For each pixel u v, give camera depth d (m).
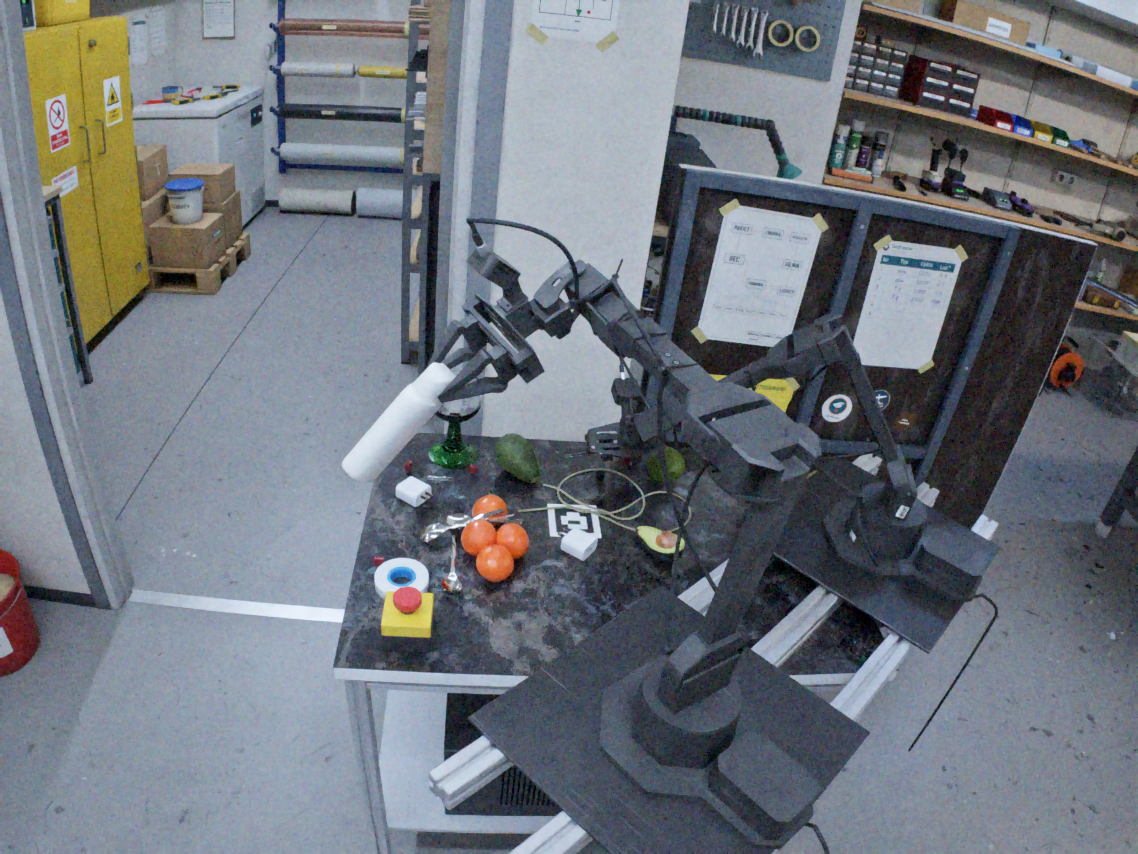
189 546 2.197
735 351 1.638
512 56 1.250
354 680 1.048
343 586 2.160
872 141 3.462
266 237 4.447
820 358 1.120
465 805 1.362
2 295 1.401
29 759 1.494
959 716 1.981
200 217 3.589
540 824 1.388
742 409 0.746
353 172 4.878
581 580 1.215
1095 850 1.596
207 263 3.607
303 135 4.707
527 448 1.398
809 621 1.133
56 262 2.532
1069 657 2.206
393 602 1.028
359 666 1.014
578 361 1.597
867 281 1.558
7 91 1.208
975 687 2.079
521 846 0.783
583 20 1.221
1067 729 1.948
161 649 1.857
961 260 1.537
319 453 2.682
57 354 1.549
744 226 1.480
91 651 1.802
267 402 2.918
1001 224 1.478
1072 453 3.386
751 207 1.459
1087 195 3.624
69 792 1.454
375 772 1.173
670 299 1.540
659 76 1.283
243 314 3.539
